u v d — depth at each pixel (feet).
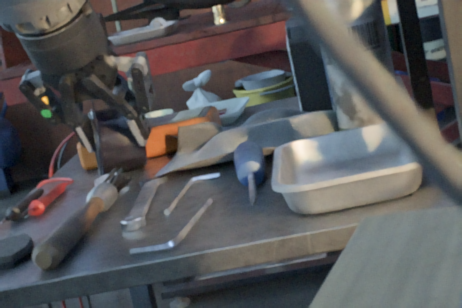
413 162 2.344
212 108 3.748
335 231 2.295
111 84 3.159
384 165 2.715
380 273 1.377
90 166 3.644
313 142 2.879
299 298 8.025
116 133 3.348
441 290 1.269
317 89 3.675
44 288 2.395
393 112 0.360
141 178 3.311
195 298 8.579
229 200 2.755
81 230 2.658
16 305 2.412
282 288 8.341
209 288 8.361
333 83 3.139
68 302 9.260
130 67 3.115
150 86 3.212
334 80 3.129
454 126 8.170
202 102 14.542
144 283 2.369
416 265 1.377
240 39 7.708
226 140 3.273
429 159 0.359
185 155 3.445
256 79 14.962
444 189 0.362
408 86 7.982
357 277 1.381
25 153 15.812
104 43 3.081
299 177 2.794
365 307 1.268
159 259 2.354
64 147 3.825
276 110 3.513
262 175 2.814
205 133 3.439
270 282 8.553
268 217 2.497
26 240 2.692
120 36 7.852
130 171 3.470
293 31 3.656
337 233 2.296
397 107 0.360
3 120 14.863
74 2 2.889
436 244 1.443
